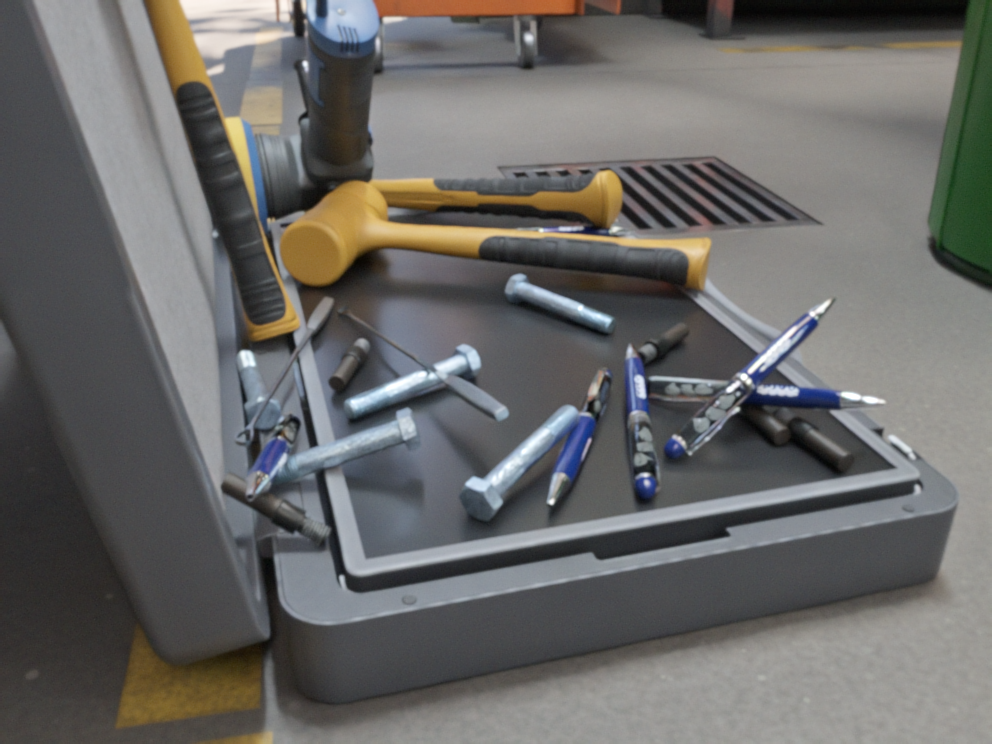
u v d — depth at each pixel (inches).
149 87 23.70
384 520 17.56
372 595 16.06
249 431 19.09
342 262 27.20
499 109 60.80
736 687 16.83
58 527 20.97
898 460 19.32
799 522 17.95
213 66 75.04
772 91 66.54
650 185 45.98
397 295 27.26
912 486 18.91
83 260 11.83
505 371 22.99
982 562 19.99
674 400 21.23
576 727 16.02
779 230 39.41
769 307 32.14
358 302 26.79
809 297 32.94
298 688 16.44
